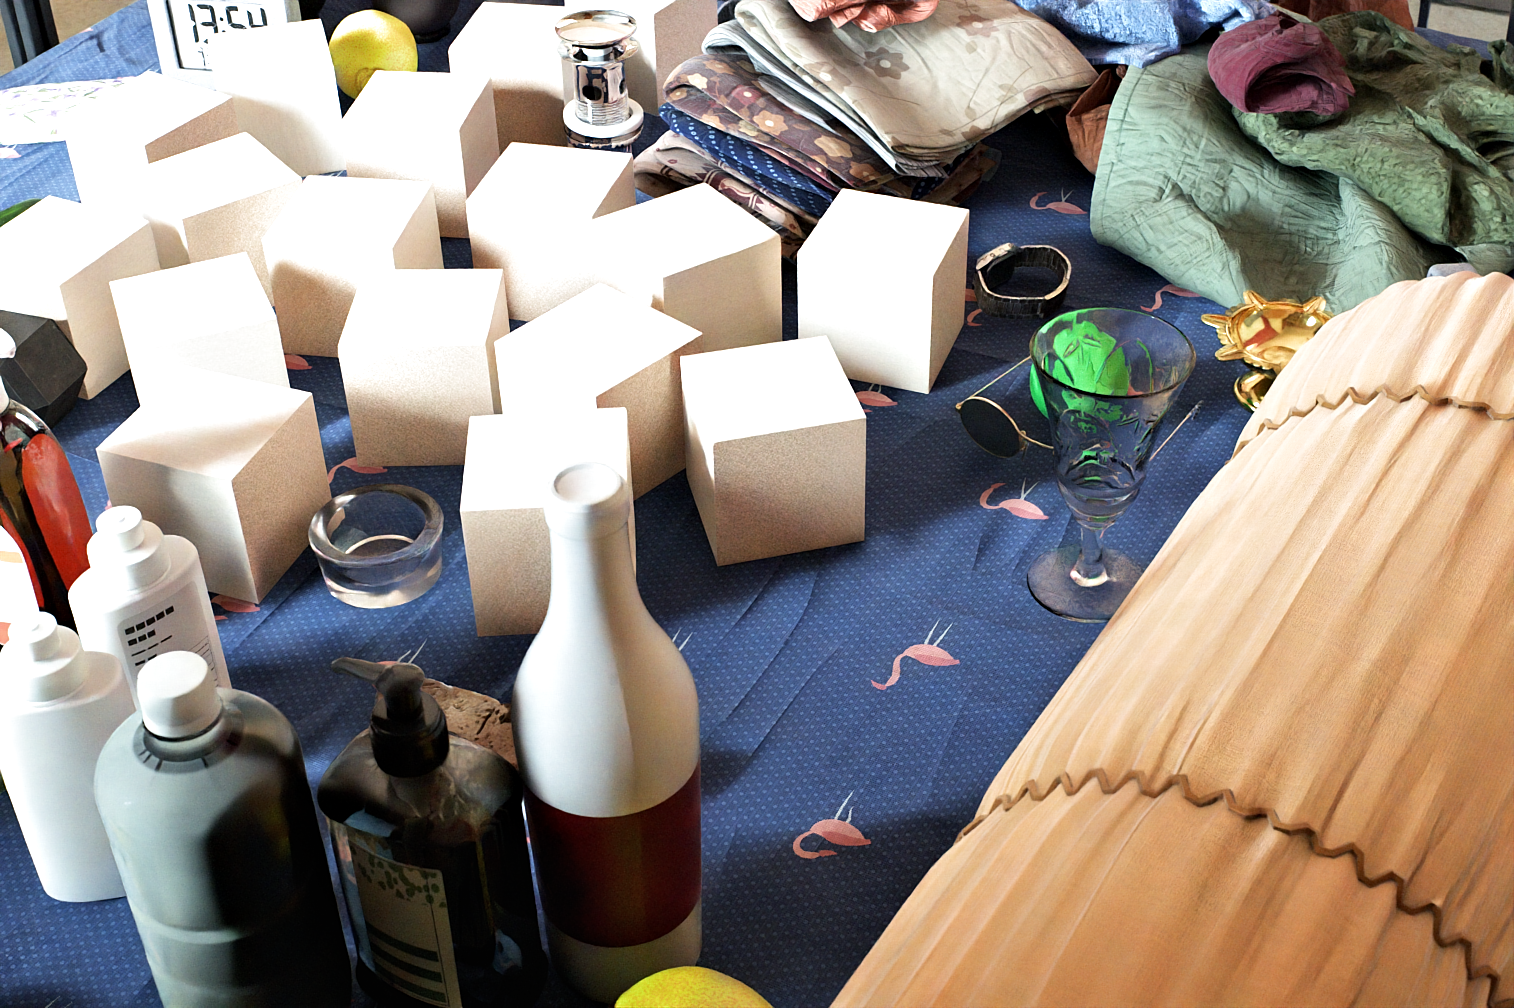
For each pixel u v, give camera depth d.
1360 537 0.855
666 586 1.182
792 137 1.399
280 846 0.815
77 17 2.983
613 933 0.901
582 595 0.807
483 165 1.526
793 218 1.430
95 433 1.317
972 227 1.510
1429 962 0.700
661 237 1.324
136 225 1.352
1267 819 0.730
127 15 1.854
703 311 1.319
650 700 0.832
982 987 0.678
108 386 1.362
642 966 0.919
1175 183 1.467
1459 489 0.879
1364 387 0.972
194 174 1.409
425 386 1.244
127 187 1.485
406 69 1.667
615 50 1.529
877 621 1.153
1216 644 0.812
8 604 1.097
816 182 1.442
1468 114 1.502
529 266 1.387
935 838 1.019
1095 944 0.680
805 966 0.955
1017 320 1.405
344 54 1.651
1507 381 0.948
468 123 1.478
